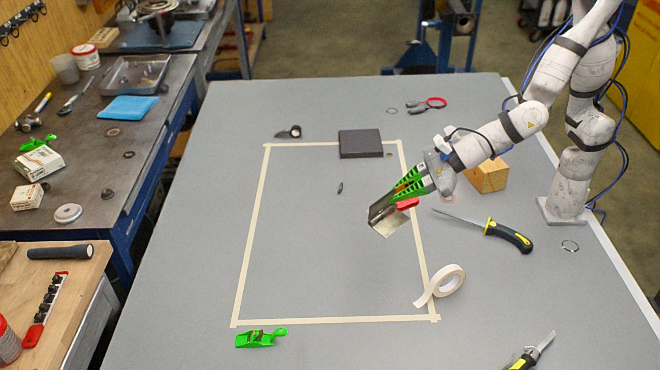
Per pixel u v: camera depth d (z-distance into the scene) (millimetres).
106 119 1744
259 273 1319
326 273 1312
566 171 1335
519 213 1469
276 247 1392
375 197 1547
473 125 1853
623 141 3077
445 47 2862
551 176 1601
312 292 1264
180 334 1178
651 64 2986
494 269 1304
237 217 1495
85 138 1651
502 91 2049
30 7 1862
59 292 1140
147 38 2281
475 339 1142
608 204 2629
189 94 2120
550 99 1062
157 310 1235
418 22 3588
